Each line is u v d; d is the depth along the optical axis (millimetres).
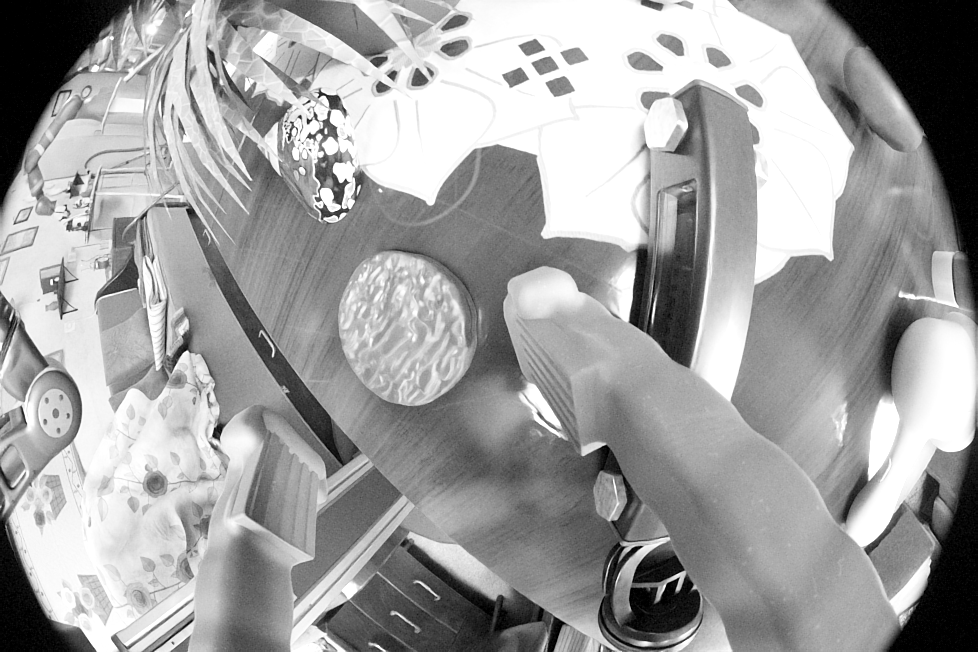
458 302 111
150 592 205
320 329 159
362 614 687
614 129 85
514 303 72
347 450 678
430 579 937
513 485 139
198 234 974
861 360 59
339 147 99
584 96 84
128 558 204
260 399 747
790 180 60
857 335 59
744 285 59
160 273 676
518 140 99
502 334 122
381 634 665
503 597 999
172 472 413
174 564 292
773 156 61
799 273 70
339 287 147
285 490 65
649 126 65
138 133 1039
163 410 434
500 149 103
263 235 162
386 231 129
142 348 751
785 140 55
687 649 78
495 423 134
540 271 70
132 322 749
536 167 100
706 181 53
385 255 116
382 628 690
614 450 55
